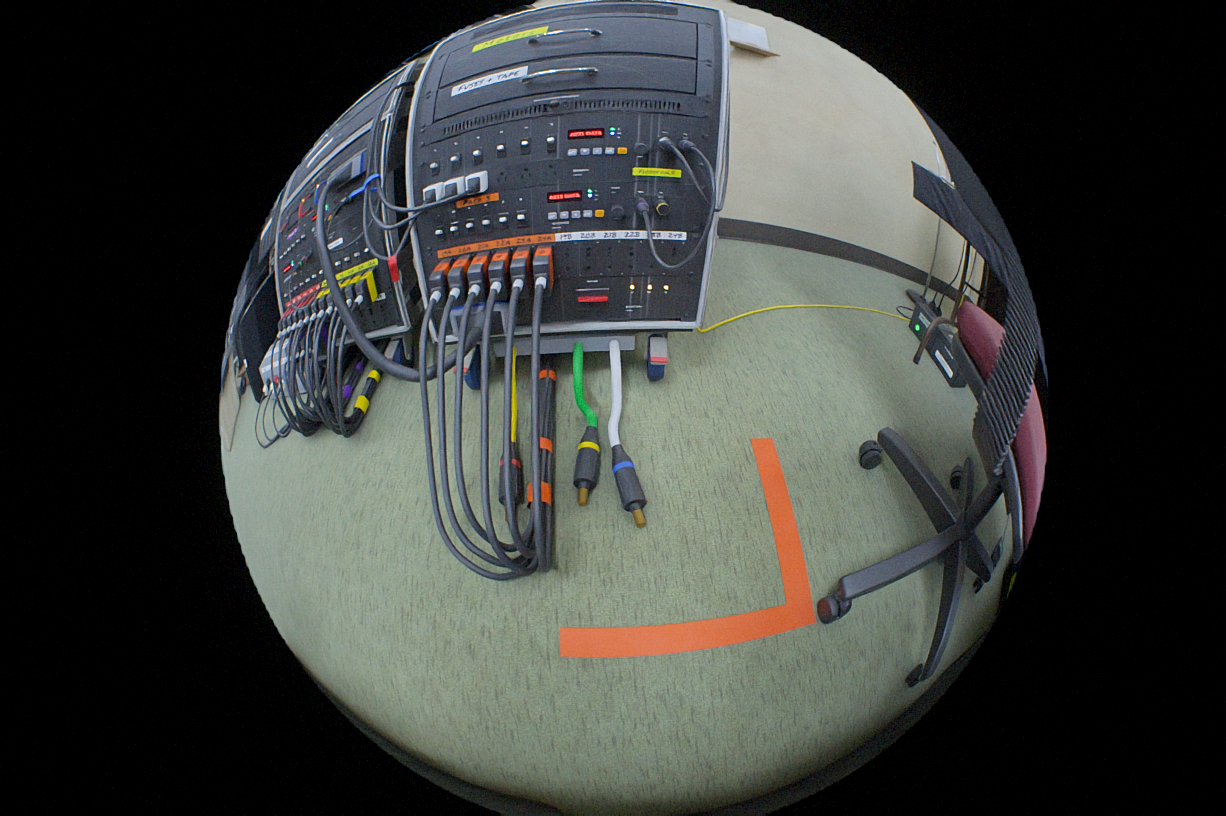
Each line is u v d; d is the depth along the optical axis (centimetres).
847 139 104.3
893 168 109.1
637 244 60.2
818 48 48.8
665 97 40.1
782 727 34.7
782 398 83.2
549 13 17.5
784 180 127.9
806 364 92.5
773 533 60.5
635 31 27.0
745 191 133.2
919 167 55.8
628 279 65.1
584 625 49.2
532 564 51.9
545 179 49.6
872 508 63.1
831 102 88.2
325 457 64.0
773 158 120.1
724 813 14.1
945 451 73.2
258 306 51.3
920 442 75.4
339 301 40.6
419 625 44.4
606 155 47.9
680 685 42.7
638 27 26.0
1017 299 9.7
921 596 46.9
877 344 103.9
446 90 30.1
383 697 29.9
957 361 32.2
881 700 31.7
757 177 127.8
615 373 72.9
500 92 34.8
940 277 157.4
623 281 65.3
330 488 58.7
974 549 38.0
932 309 105.6
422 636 43.2
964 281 72.1
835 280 134.2
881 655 40.3
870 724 27.3
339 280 57.5
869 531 59.5
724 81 36.2
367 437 69.6
